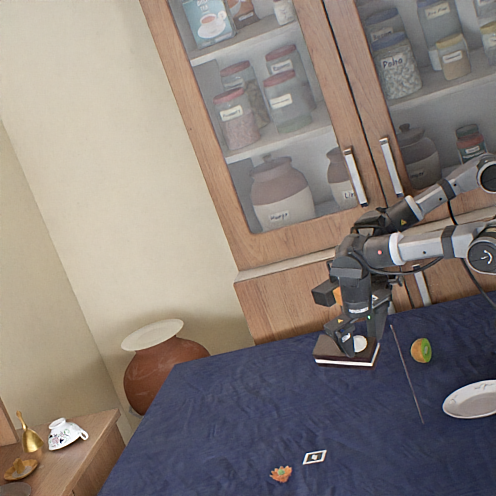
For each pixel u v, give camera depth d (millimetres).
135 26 3381
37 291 3655
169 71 2972
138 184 3610
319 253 3038
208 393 2880
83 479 2714
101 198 3679
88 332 3910
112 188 3649
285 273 3026
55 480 2661
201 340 3784
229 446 2553
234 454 2506
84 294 3866
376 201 2931
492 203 2828
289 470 2302
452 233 1912
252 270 3134
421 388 2441
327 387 2633
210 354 3796
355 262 2014
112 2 3374
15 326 3488
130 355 3910
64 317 3779
